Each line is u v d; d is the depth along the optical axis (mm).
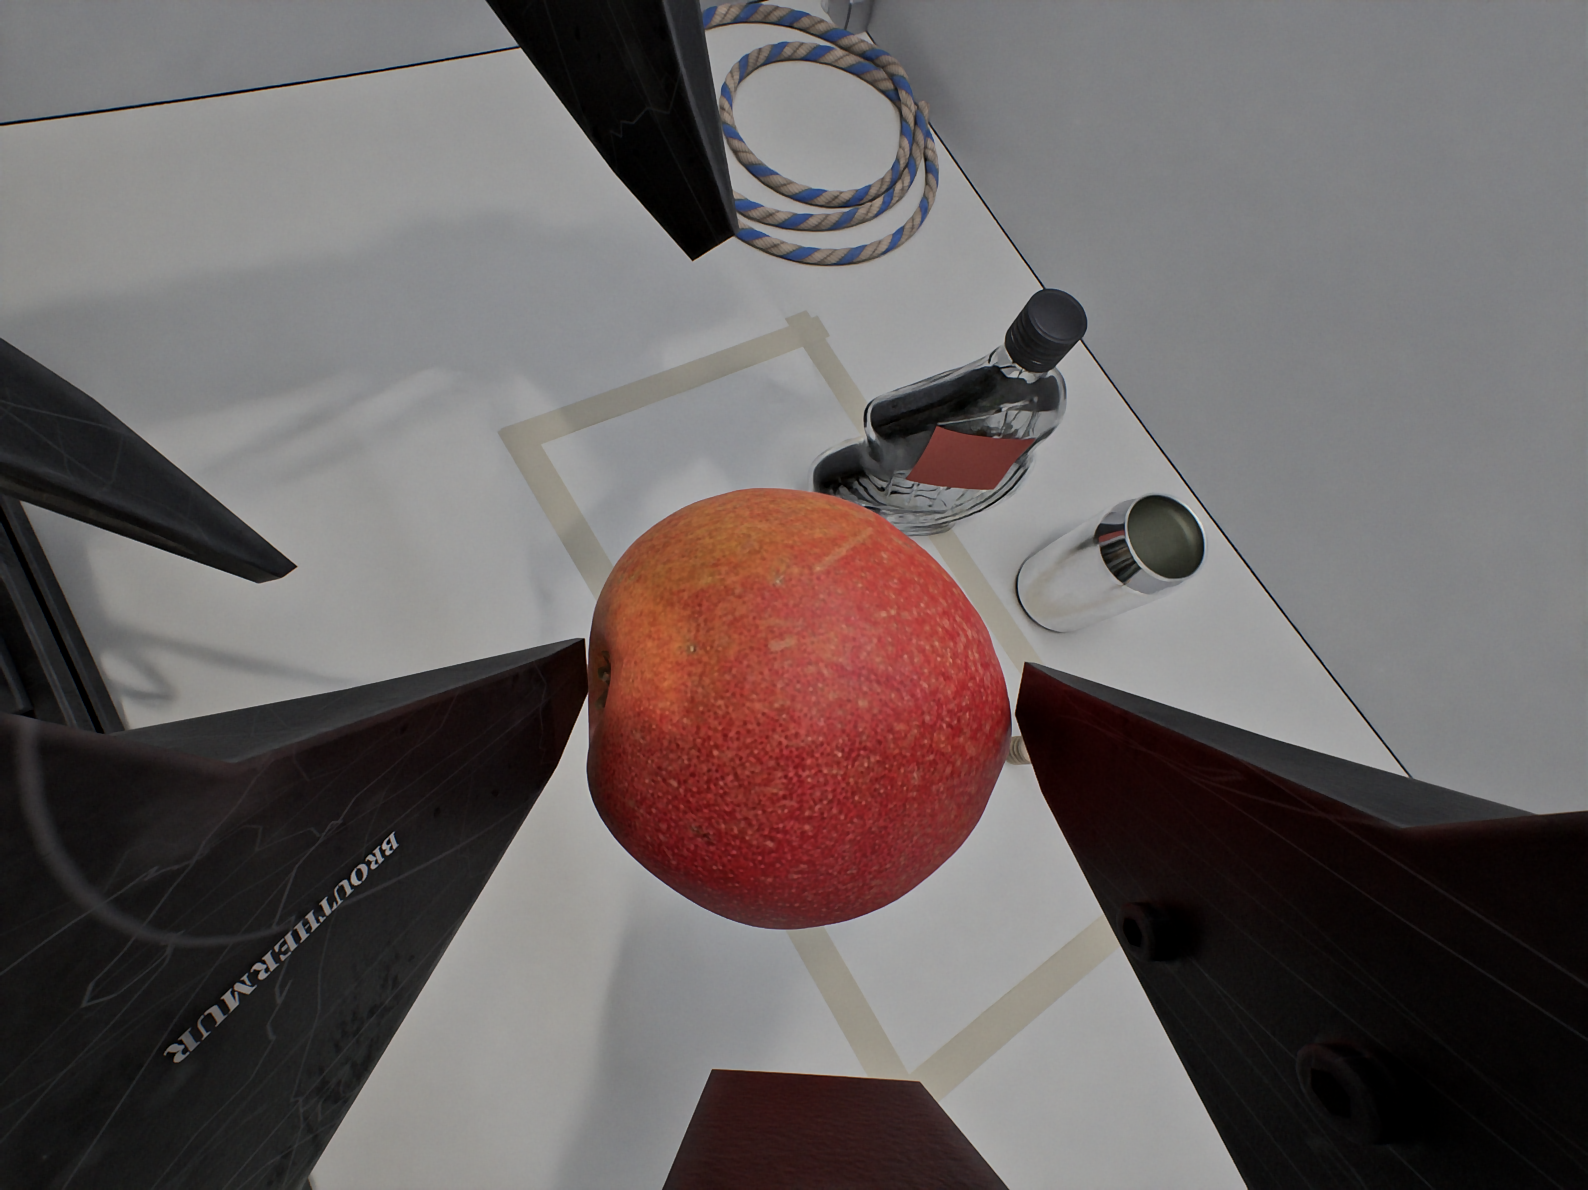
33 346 379
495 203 466
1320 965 52
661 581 83
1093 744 80
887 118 569
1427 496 396
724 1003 355
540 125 492
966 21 506
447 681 70
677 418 448
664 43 79
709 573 81
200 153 431
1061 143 484
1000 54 494
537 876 354
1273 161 385
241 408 392
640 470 432
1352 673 484
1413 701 459
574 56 87
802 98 555
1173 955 67
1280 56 363
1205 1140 387
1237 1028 60
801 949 370
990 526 475
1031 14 463
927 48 546
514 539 402
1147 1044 395
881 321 508
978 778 88
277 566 51
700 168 88
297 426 395
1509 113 308
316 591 371
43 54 394
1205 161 413
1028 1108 372
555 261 463
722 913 88
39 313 384
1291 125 371
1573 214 306
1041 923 402
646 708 78
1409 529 412
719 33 555
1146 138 435
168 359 391
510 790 81
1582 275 312
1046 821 421
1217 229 423
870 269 520
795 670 75
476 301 442
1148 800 70
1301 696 487
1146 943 67
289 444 391
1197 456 504
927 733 79
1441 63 318
